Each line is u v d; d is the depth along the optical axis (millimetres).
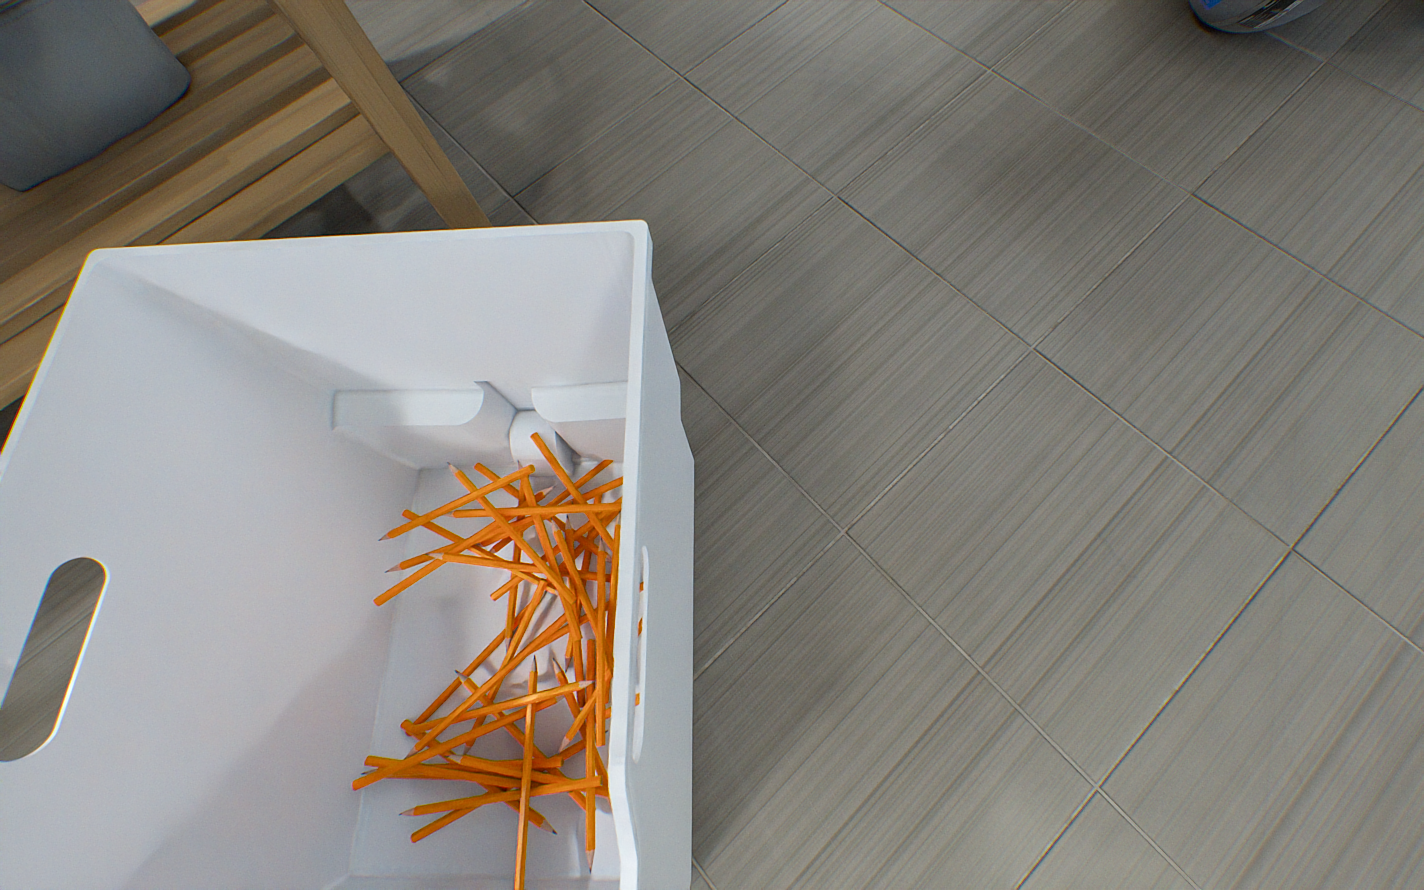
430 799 463
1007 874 424
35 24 444
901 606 492
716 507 532
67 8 450
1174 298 574
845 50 719
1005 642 477
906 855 432
